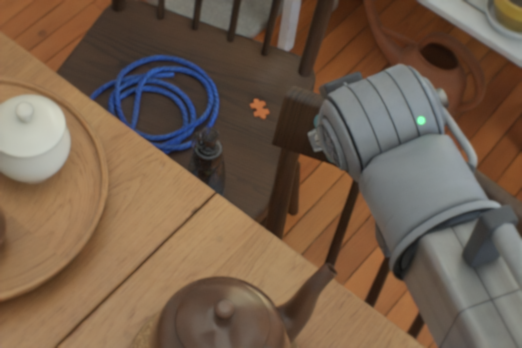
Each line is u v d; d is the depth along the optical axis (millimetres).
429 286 657
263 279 1171
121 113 1650
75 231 1150
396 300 2024
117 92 1662
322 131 746
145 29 1767
